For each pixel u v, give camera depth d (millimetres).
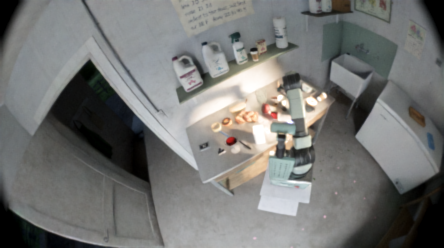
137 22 723
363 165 1257
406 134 603
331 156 1567
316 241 979
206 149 1249
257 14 997
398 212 524
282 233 1208
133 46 820
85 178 971
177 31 889
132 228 1173
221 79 1052
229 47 1130
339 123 1804
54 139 735
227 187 1633
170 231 1562
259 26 1081
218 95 1418
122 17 648
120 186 1463
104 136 2146
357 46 1287
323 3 931
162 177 2225
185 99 1030
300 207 1336
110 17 602
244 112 1312
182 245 1392
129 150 2782
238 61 1098
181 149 1697
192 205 1775
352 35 1300
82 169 989
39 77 460
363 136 1347
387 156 936
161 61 989
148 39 839
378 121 1020
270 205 1479
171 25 842
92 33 598
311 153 577
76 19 456
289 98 626
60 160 733
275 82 1539
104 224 850
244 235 1332
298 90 598
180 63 922
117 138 2541
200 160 1192
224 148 1199
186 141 1659
